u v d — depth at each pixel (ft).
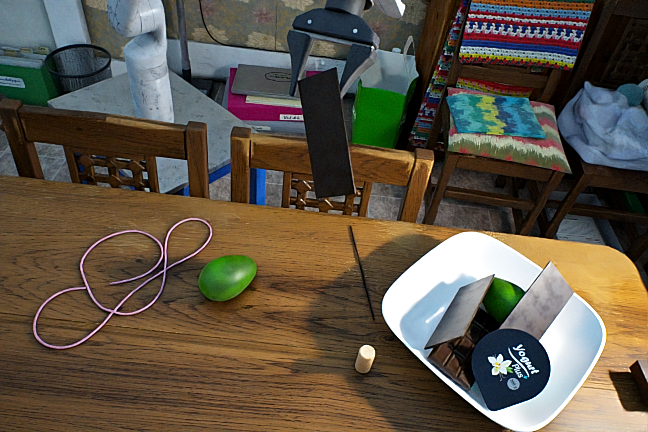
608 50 6.374
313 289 2.888
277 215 3.262
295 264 3.002
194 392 2.415
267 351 2.600
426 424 2.416
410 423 2.413
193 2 7.779
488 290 2.782
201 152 3.251
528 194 7.395
